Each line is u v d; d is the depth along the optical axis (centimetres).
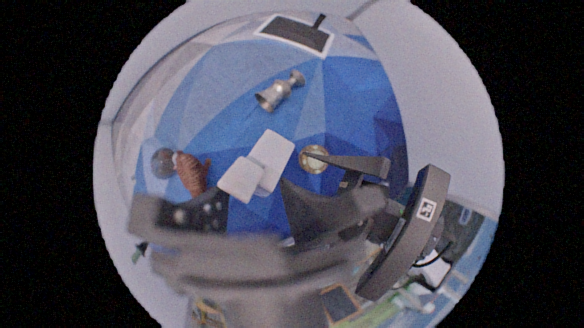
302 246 7.4
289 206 12.1
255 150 13.9
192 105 25.9
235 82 28.5
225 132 31.2
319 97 36.6
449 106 20.0
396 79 39.6
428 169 6.0
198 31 14.6
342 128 41.0
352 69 37.3
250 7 14.7
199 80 24.4
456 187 27.7
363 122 43.0
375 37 30.1
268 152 14.5
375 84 41.6
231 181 9.4
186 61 19.6
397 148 52.1
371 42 34.8
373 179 50.0
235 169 10.3
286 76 32.3
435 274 9.1
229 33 21.2
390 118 47.3
